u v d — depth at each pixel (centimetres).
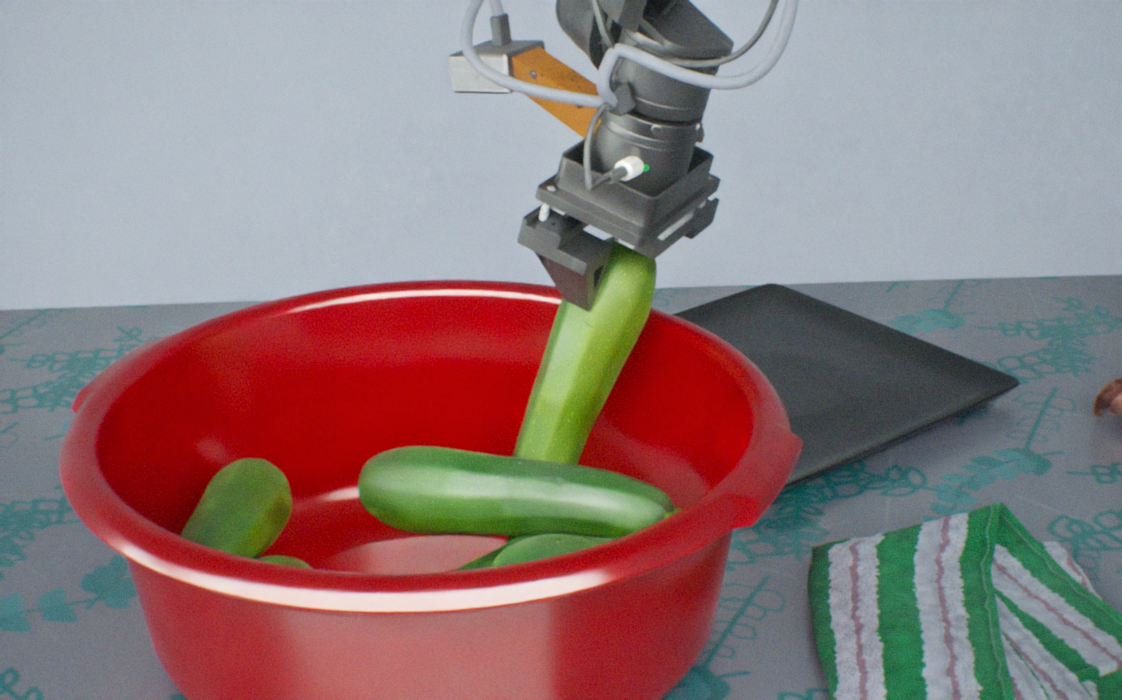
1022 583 111.7
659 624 98.6
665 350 117.3
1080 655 104.4
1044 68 165.6
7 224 162.2
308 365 121.8
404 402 124.4
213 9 157.1
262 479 112.8
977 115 166.7
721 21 161.5
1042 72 165.7
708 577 101.8
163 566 91.9
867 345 147.0
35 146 159.9
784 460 100.8
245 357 119.1
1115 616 107.8
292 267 166.2
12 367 146.7
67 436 104.1
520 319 122.7
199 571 90.9
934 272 171.9
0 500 126.5
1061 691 100.7
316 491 123.5
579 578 90.4
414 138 162.9
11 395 141.9
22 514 124.7
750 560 119.0
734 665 108.1
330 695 94.5
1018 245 171.6
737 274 170.2
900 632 103.9
